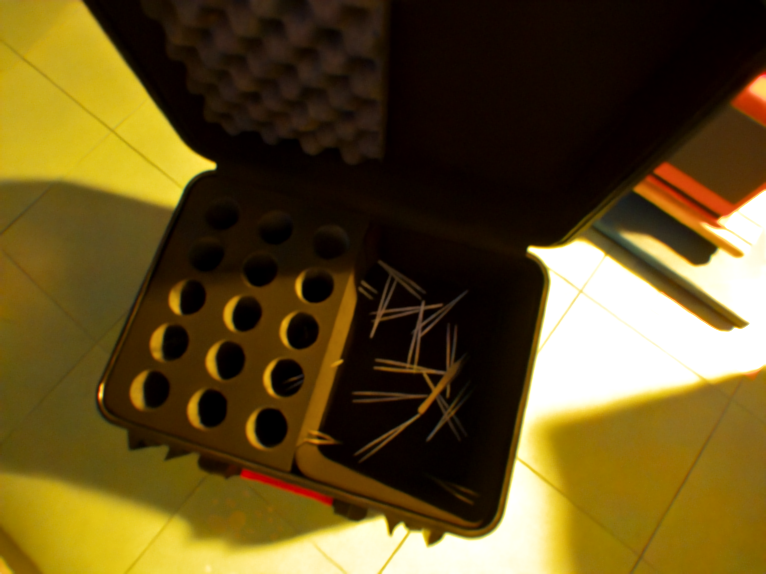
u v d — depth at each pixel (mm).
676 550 613
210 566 612
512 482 639
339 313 543
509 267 587
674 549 613
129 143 795
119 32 388
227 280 545
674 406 666
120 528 625
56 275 728
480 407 659
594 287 718
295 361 565
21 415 668
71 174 779
